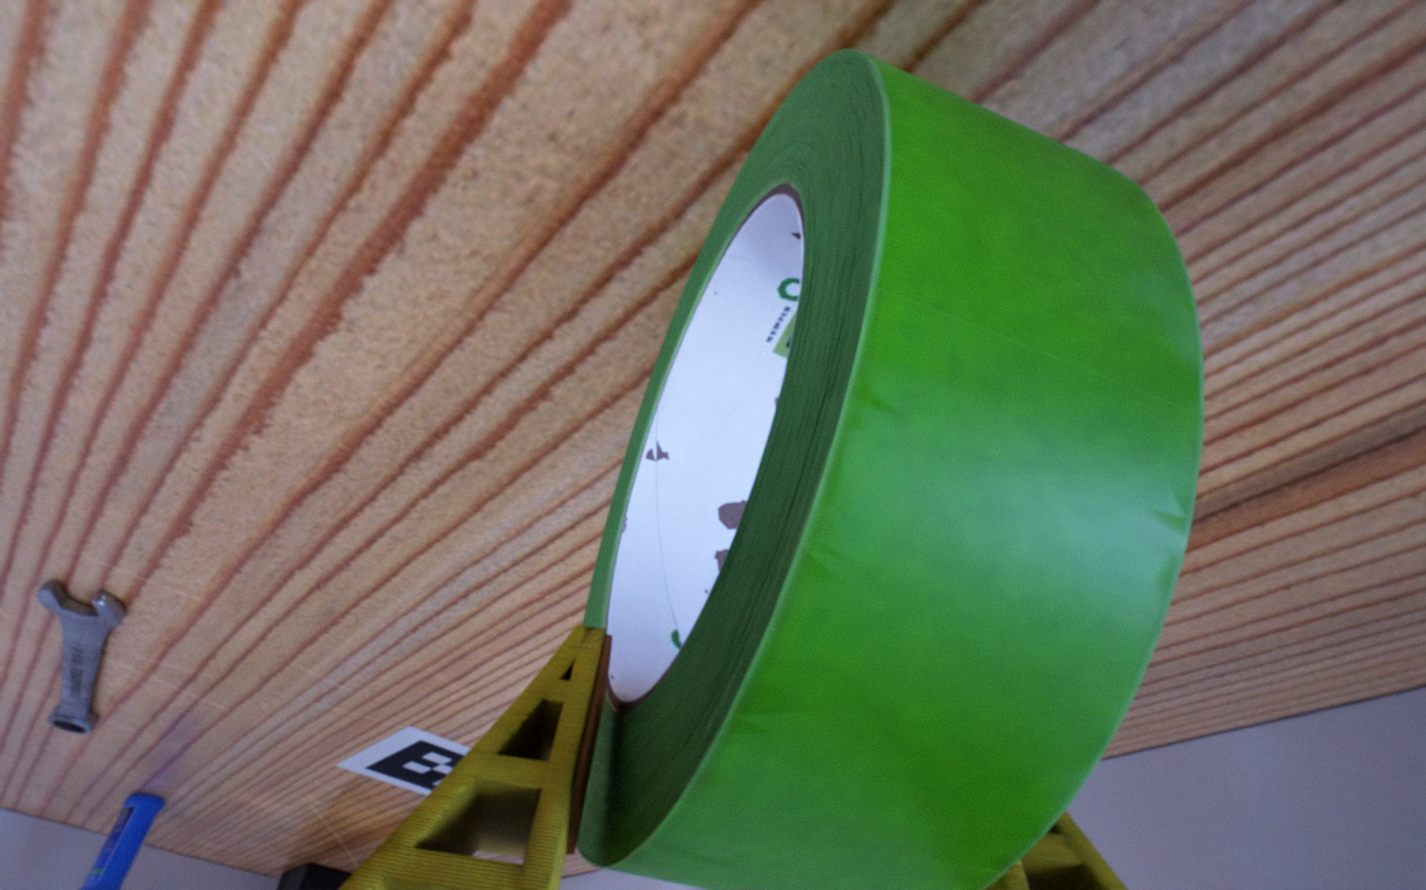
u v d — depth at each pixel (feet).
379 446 0.740
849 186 0.269
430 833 0.265
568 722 0.308
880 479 0.217
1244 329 0.546
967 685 0.230
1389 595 0.759
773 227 0.429
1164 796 1.027
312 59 0.467
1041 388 0.232
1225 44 0.412
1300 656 0.858
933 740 0.235
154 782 1.696
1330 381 0.572
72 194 0.557
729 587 0.259
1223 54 0.416
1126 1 0.402
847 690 0.226
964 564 0.223
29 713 1.434
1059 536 0.229
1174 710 0.981
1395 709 0.888
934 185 0.245
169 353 0.672
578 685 0.325
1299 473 0.647
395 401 0.690
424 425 0.711
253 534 0.881
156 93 0.493
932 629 0.224
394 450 0.742
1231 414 0.606
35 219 0.577
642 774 0.287
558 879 0.286
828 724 0.229
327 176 0.527
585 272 0.566
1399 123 0.433
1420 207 0.467
